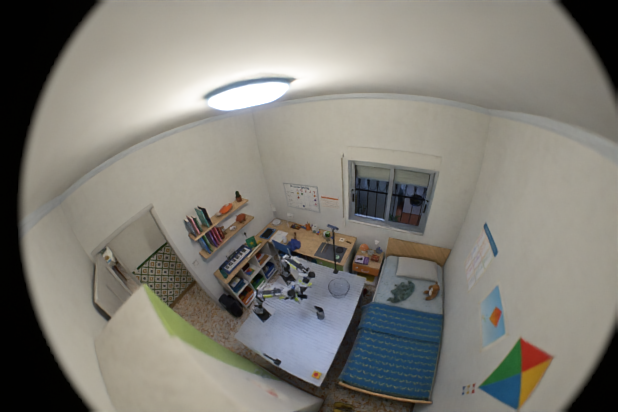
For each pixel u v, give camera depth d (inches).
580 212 7.72
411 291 76.24
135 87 5.44
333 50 11.83
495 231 40.72
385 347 55.97
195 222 67.31
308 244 104.42
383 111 64.53
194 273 71.83
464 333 39.58
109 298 19.07
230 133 80.94
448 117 53.83
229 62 10.12
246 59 10.67
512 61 4.77
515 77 6.95
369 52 12.22
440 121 56.29
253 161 101.61
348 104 68.76
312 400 34.43
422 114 58.24
